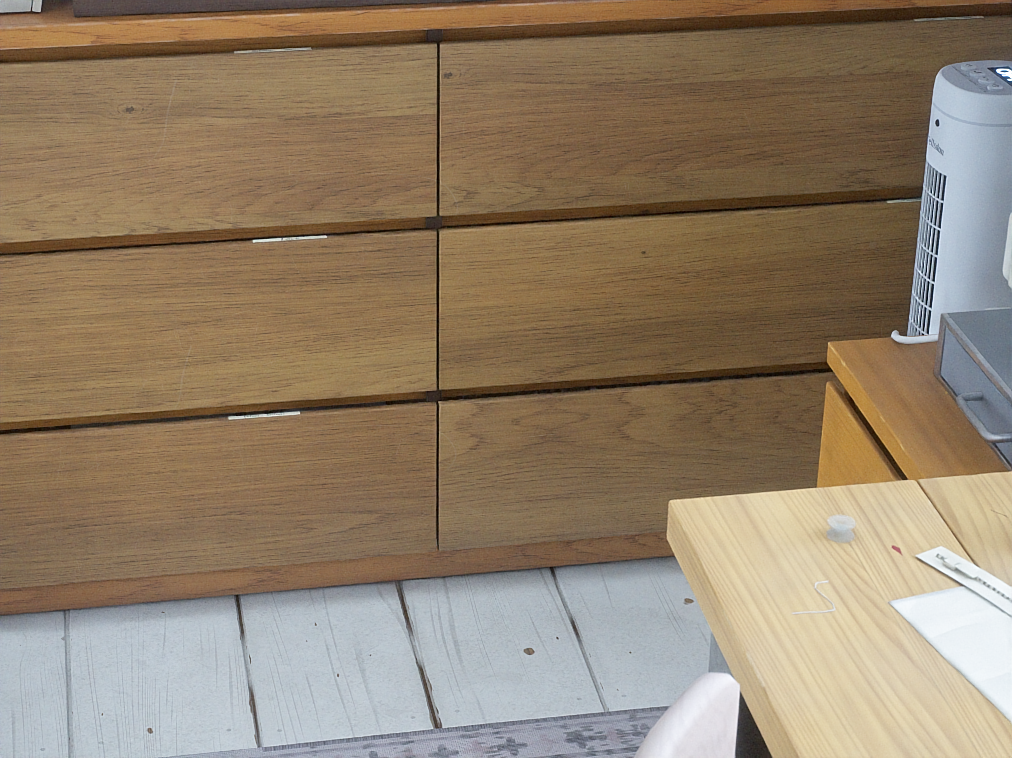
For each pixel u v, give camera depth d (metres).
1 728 2.594
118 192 2.514
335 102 2.513
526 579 2.894
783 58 2.590
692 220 2.664
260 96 2.493
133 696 2.654
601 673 2.711
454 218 2.645
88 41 2.424
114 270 2.556
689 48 2.562
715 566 1.577
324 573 2.850
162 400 2.643
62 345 2.587
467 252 2.629
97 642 2.752
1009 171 2.467
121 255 2.549
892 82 2.630
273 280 2.599
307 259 2.595
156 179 2.515
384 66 2.504
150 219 2.536
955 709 1.430
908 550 1.600
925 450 2.079
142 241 2.585
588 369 2.731
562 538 2.837
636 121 2.592
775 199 2.713
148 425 2.658
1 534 2.685
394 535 2.789
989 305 2.541
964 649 1.489
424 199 2.587
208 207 2.542
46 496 2.673
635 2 2.520
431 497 2.774
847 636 1.502
